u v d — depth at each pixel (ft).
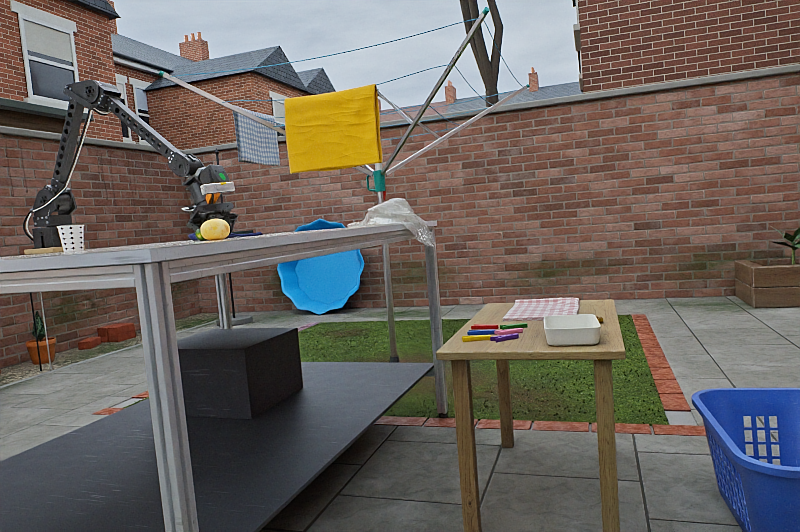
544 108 17.111
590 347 4.496
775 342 10.856
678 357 10.356
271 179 20.140
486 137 17.719
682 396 8.298
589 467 6.309
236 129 11.378
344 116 9.173
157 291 3.120
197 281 21.531
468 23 23.121
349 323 16.761
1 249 14.505
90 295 16.997
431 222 7.871
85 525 4.315
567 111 16.921
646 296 16.781
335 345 13.839
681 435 6.965
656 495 5.592
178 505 3.205
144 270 3.146
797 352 10.066
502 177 17.694
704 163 15.964
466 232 18.225
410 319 16.604
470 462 4.887
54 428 9.206
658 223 16.479
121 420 6.808
